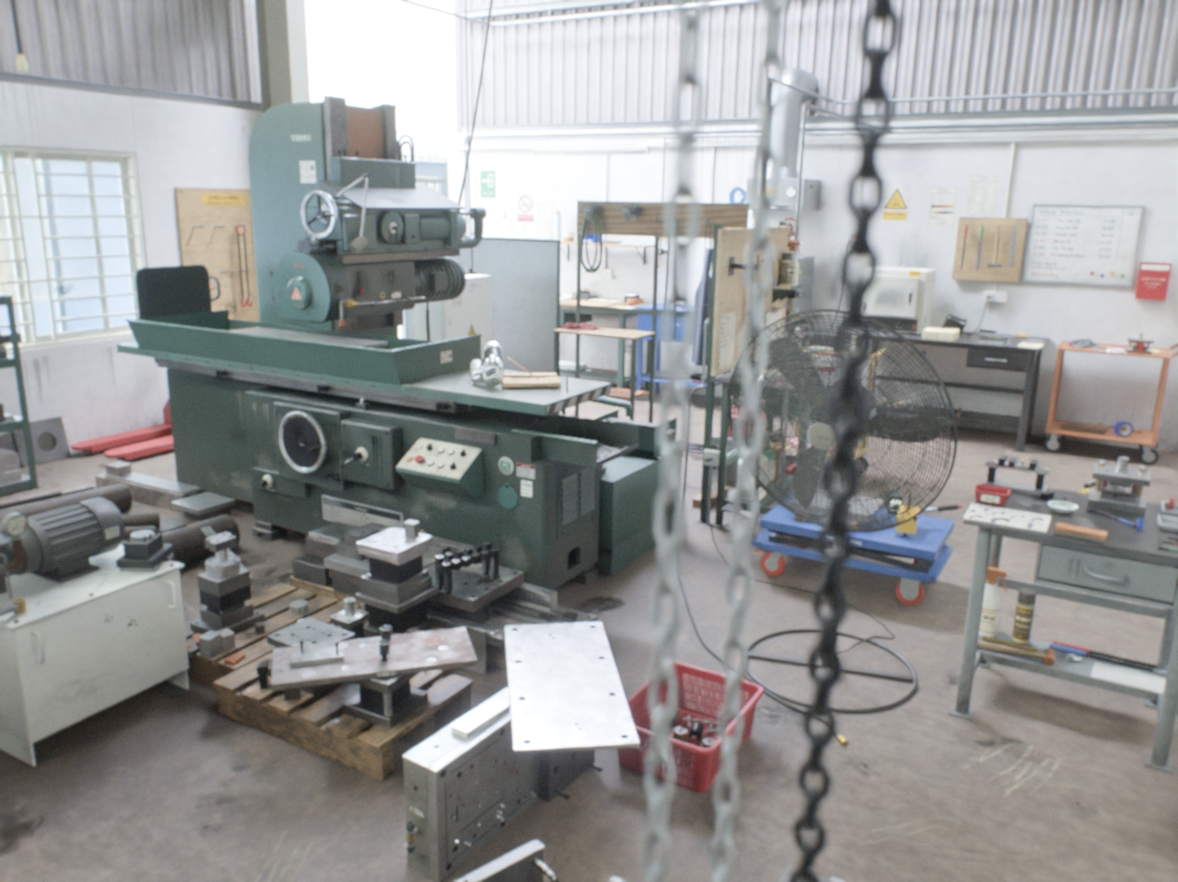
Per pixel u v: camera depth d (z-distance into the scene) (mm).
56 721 3033
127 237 6777
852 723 3334
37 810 2793
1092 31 6977
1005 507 3353
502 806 2709
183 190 7074
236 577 3642
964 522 3199
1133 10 6811
